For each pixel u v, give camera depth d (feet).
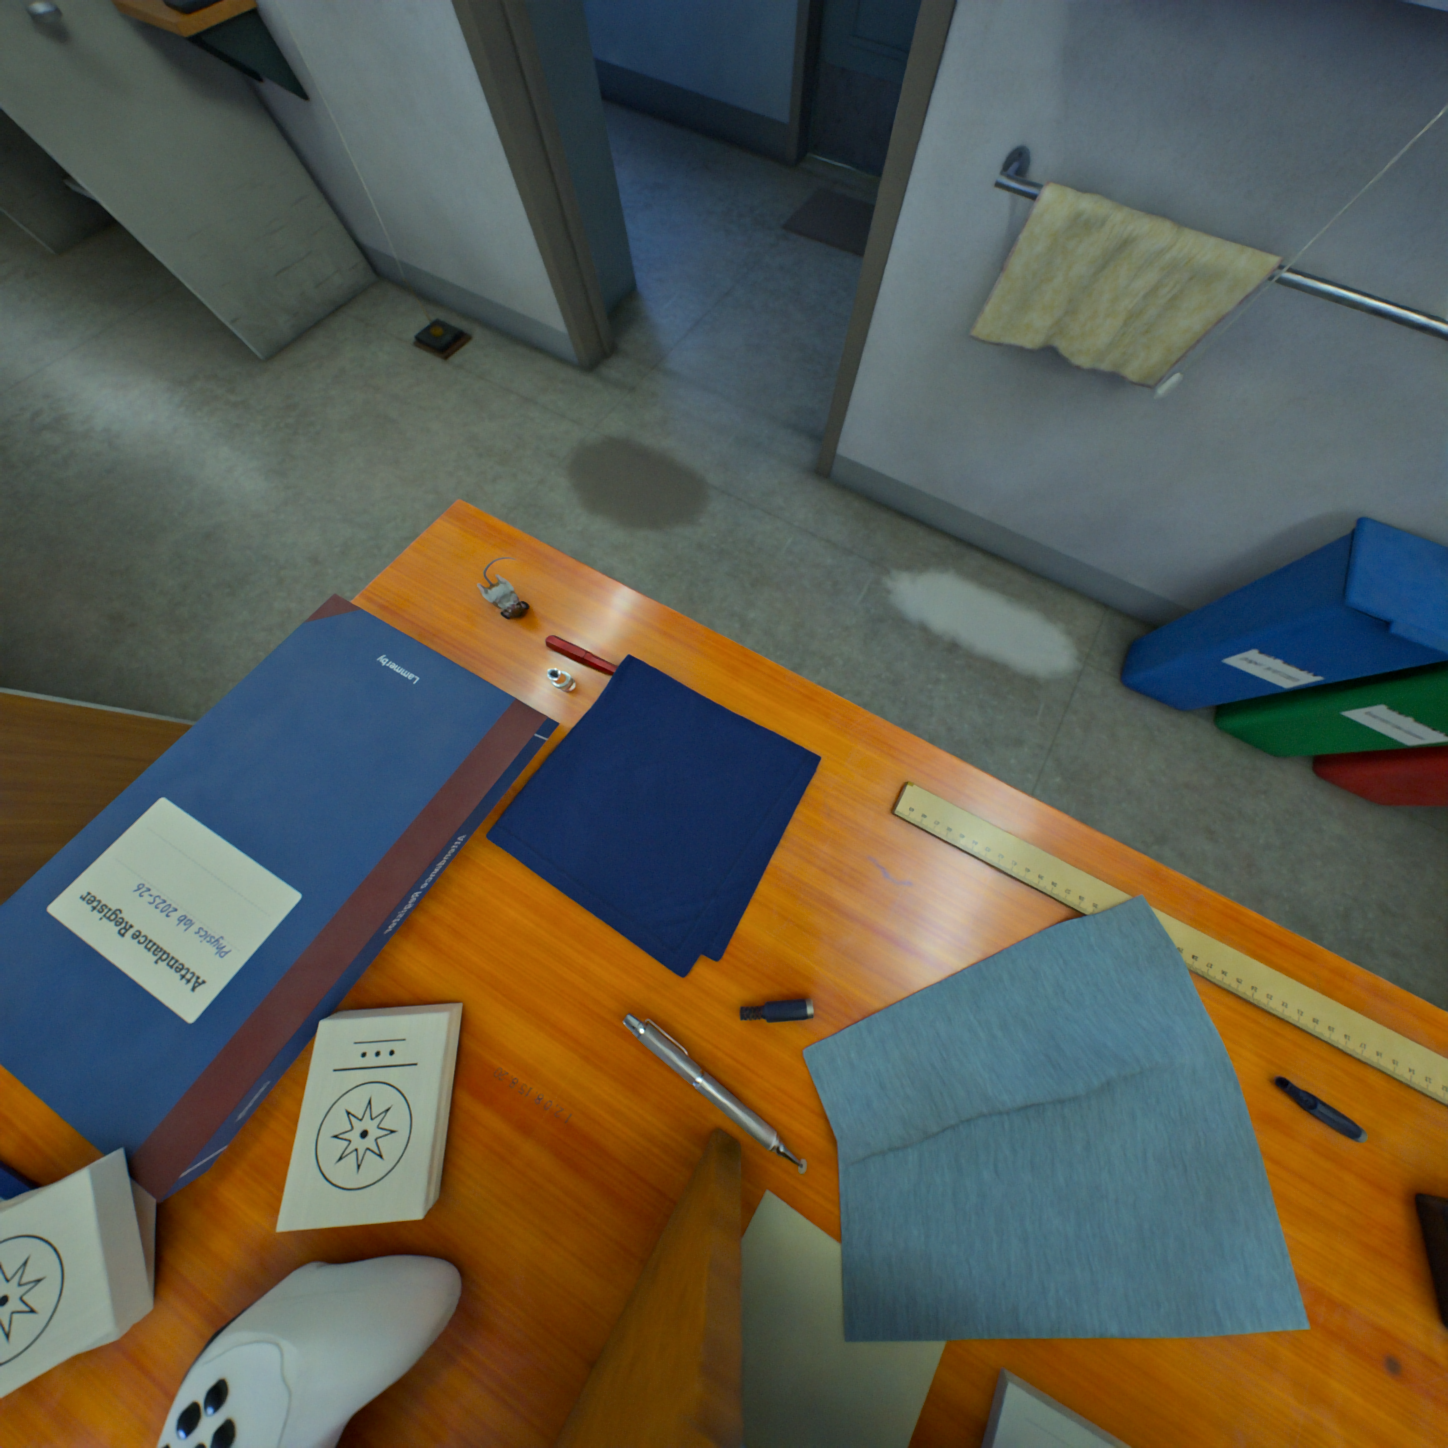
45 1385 0.666
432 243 4.320
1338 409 2.274
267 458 4.276
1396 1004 0.876
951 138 2.139
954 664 3.803
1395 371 2.079
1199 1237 0.754
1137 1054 0.793
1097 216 2.002
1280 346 2.189
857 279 5.353
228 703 0.931
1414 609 2.272
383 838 0.857
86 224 5.139
